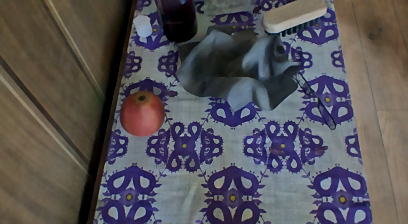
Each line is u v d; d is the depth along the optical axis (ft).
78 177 1.788
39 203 1.445
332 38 2.162
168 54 2.212
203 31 2.282
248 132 1.895
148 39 2.288
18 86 1.324
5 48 1.252
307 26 2.207
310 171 1.760
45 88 1.505
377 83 5.361
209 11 2.339
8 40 1.268
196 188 1.766
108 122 2.007
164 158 1.862
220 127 1.924
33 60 1.422
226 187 1.755
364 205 1.656
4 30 1.246
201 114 1.975
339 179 1.728
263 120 1.923
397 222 4.345
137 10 2.427
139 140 1.928
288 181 1.744
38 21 1.459
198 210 1.711
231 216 1.684
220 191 1.748
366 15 6.044
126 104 1.804
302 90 1.997
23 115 1.352
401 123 5.003
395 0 6.161
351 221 1.626
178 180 1.795
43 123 1.486
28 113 1.384
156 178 1.810
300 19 2.098
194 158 1.847
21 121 1.339
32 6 1.417
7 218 1.239
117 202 1.766
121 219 1.722
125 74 2.162
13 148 1.288
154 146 1.902
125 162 1.870
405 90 5.260
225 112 1.969
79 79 1.813
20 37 1.339
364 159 4.790
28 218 1.366
